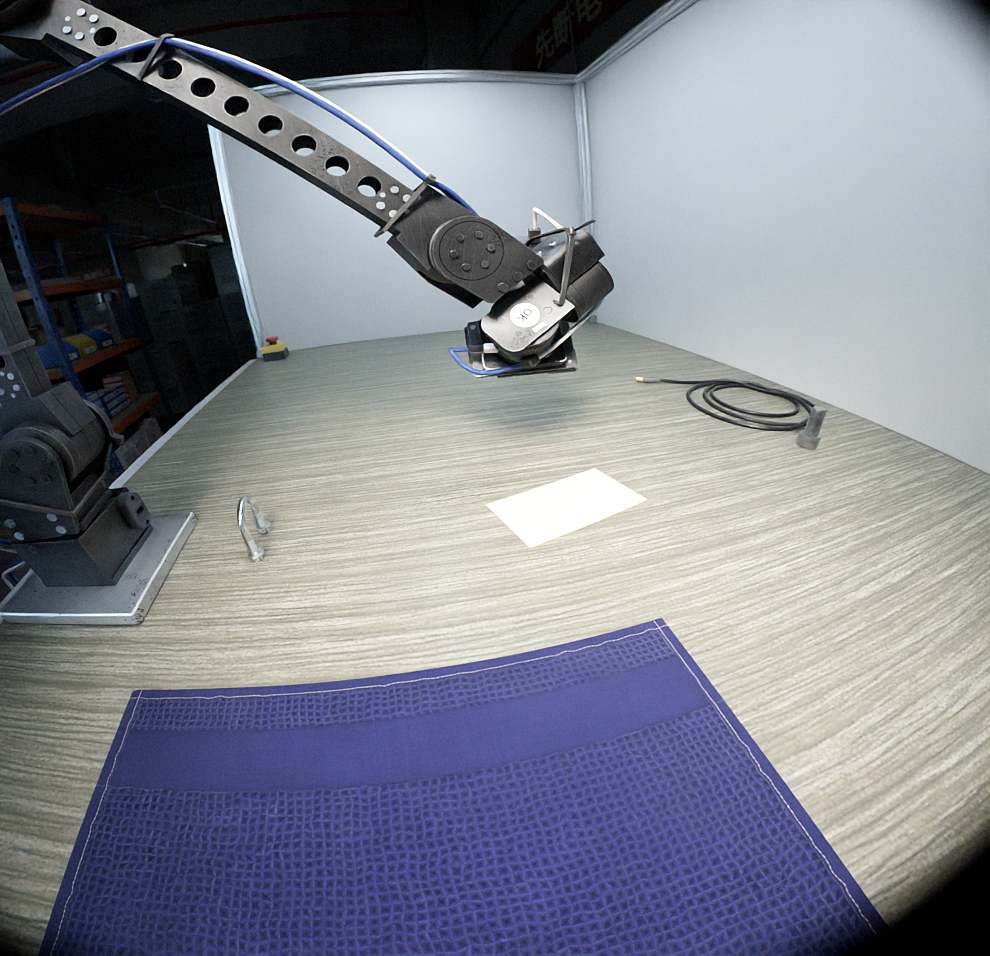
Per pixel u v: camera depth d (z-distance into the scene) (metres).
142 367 3.178
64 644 0.261
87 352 1.713
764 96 0.488
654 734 0.179
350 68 2.571
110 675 0.237
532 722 0.200
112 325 3.171
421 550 0.366
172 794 0.158
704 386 0.687
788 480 0.390
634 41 0.700
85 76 1.946
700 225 0.773
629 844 0.126
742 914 0.083
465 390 0.777
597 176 1.106
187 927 0.093
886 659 0.178
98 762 0.172
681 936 0.081
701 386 0.684
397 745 0.194
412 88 0.971
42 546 0.281
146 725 0.200
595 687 0.216
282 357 1.216
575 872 0.118
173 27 1.918
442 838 0.141
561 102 1.026
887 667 0.173
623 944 0.084
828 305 0.530
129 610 0.284
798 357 0.617
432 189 0.256
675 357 0.887
